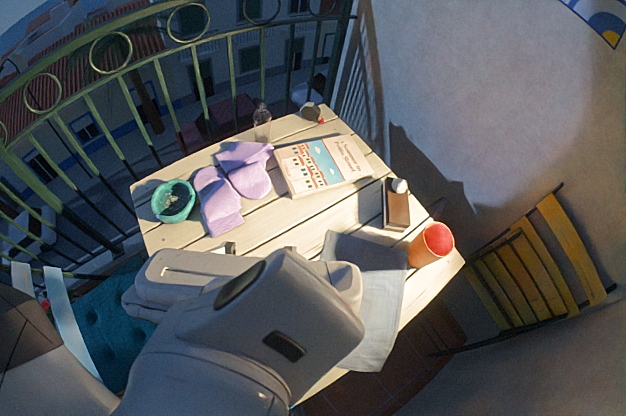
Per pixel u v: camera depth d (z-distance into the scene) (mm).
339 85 1060
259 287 98
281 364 103
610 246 302
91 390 74
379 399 905
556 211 433
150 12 388
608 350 202
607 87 205
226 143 613
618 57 139
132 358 489
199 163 575
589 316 364
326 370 109
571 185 395
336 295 114
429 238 494
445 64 592
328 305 106
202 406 68
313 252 497
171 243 470
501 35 394
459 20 468
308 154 597
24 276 324
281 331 101
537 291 514
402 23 626
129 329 528
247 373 90
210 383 78
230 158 577
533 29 309
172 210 498
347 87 1024
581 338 338
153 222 487
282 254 107
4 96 235
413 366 992
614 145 241
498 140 563
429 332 1084
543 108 396
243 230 504
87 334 488
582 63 241
